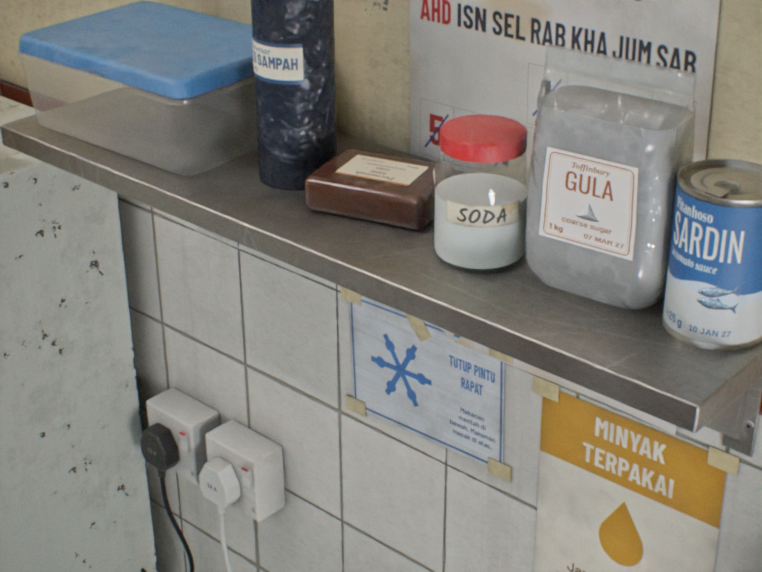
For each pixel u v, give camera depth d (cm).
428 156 119.1
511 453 125.6
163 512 175.7
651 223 88.9
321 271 102.2
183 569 177.5
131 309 163.1
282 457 151.5
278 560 160.4
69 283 149.0
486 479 129.3
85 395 156.1
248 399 152.5
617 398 86.1
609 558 121.3
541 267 95.6
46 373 150.4
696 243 85.5
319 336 139.4
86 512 162.1
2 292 142.1
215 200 111.0
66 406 154.3
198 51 117.7
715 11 94.4
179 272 153.1
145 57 116.2
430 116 117.2
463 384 126.6
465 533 134.4
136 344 165.2
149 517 171.2
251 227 106.4
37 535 156.9
